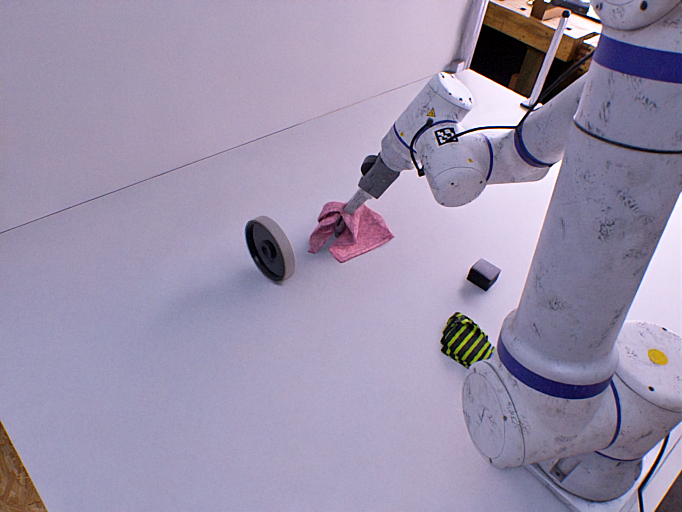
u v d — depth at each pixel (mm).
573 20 2396
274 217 1427
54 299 1166
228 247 1331
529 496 967
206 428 995
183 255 1297
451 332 1186
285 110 1687
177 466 940
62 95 1200
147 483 915
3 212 1263
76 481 905
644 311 1322
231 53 1433
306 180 1555
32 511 1563
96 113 1277
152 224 1361
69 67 1175
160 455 951
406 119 1112
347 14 1631
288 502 917
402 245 1401
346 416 1041
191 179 1504
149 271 1250
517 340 753
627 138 558
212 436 985
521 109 1992
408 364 1141
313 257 1337
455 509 937
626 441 826
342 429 1021
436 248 1407
